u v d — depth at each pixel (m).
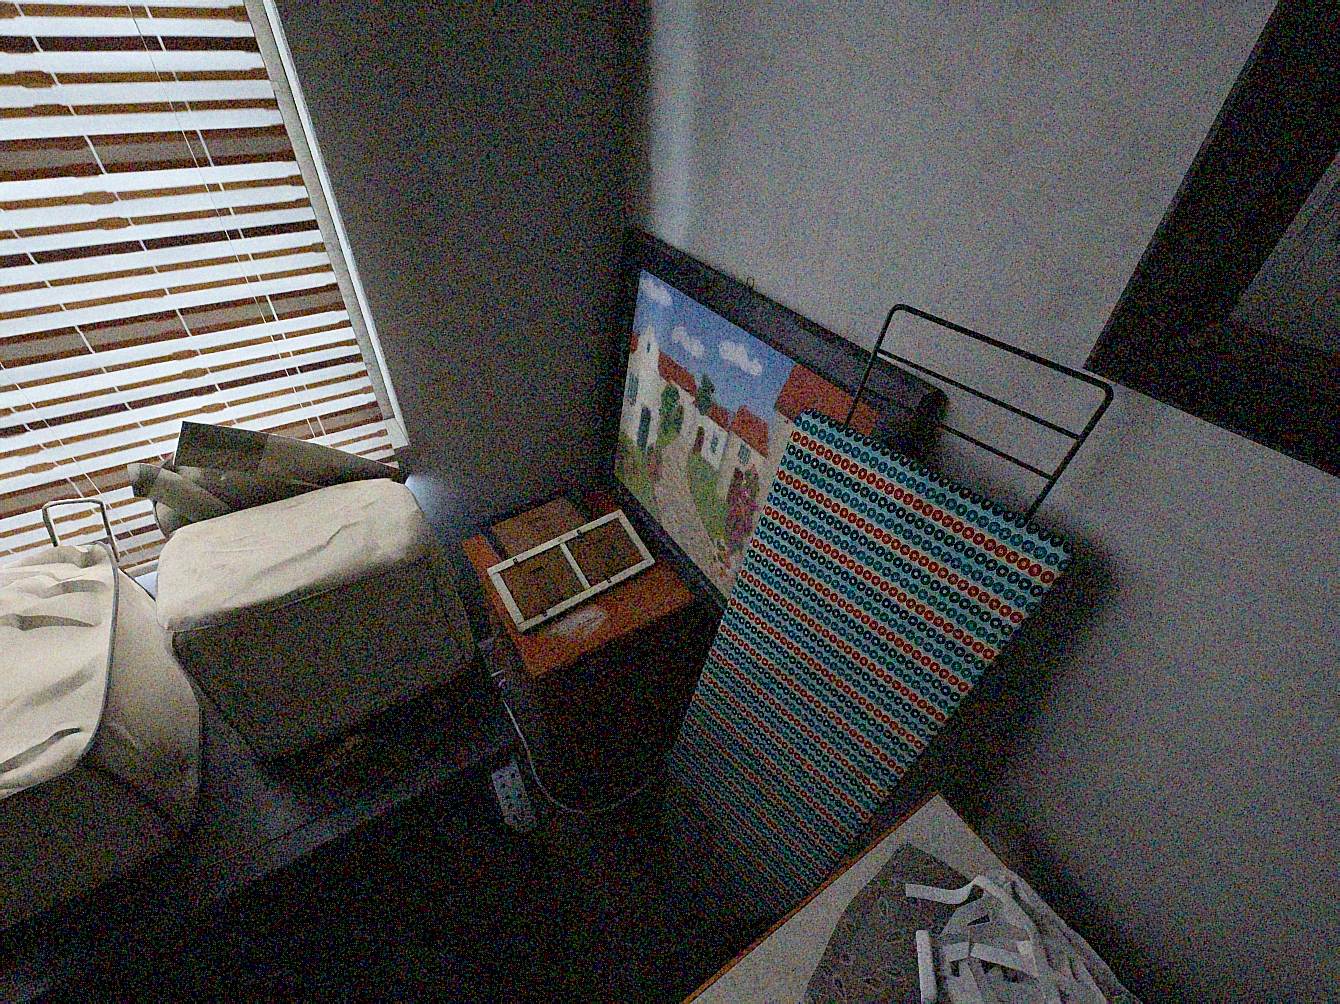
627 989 1.241
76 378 0.853
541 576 1.240
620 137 1.134
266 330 0.950
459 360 1.210
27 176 0.723
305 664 0.784
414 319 1.116
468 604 1.614
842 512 0.769
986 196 0.610
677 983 1.251
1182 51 0.453
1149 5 0.460
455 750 0.875
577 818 1.496
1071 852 0.792
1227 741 0.585
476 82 0.960
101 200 0.772
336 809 0.808
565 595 1.234
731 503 1.110
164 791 0.740
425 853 1.425
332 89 0.869
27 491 0.895
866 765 0.865
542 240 1.164
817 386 0.878
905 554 0.727
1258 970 0.633
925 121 0.638
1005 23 0.545
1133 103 0.487
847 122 0.719
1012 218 0.595
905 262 0.714
